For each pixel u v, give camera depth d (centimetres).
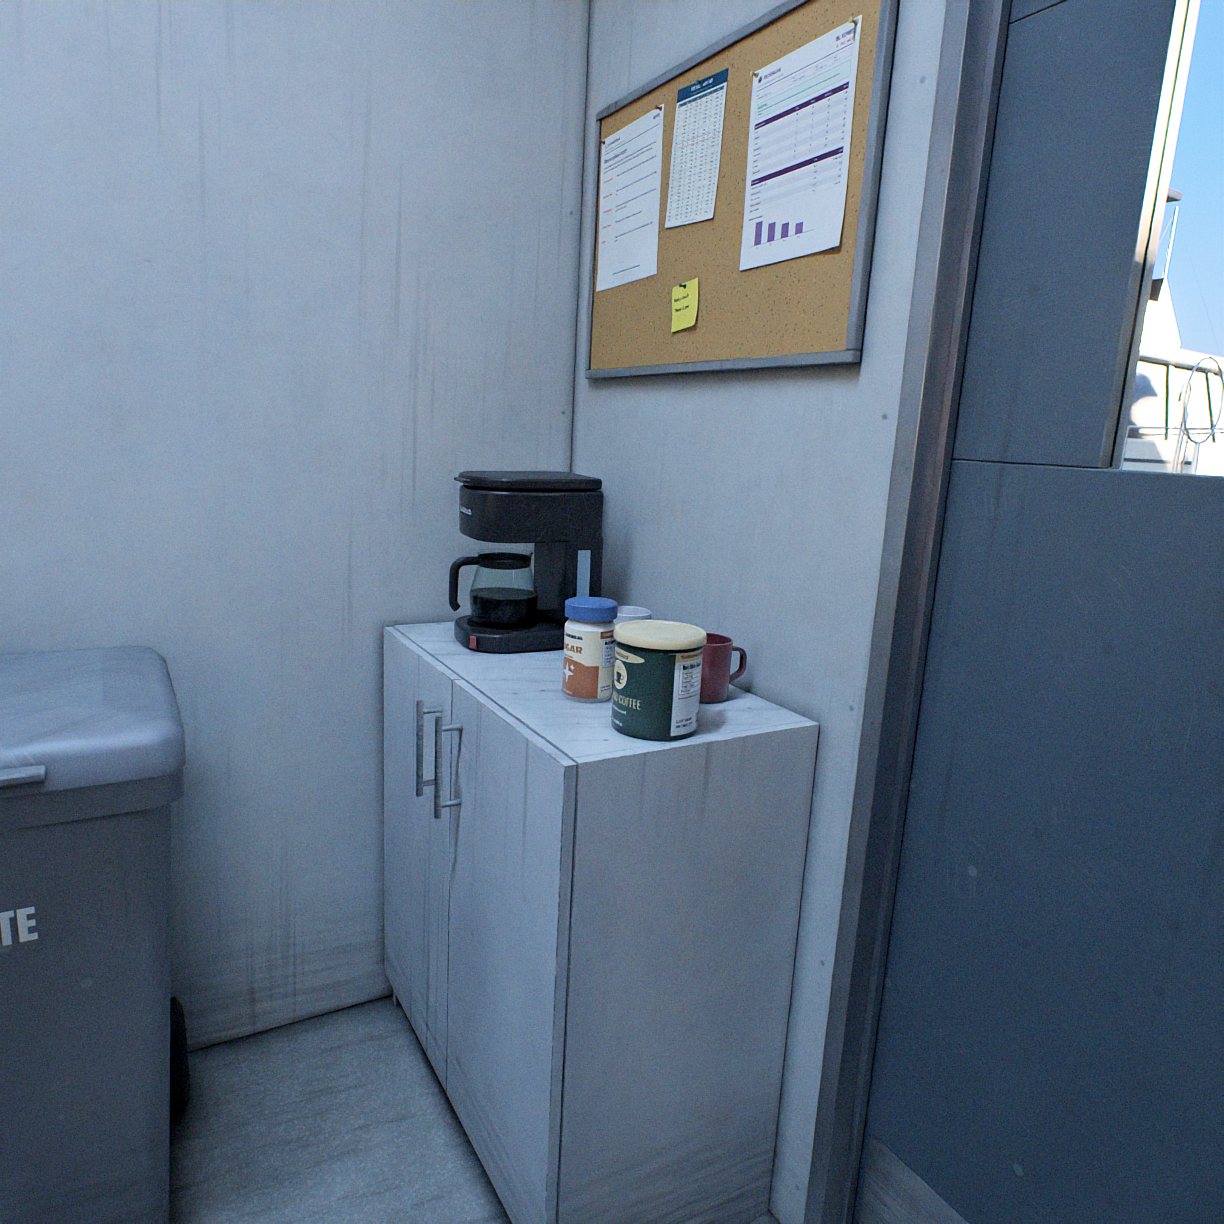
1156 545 89.8
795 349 124.8
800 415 126.7
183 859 165.2
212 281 148.1
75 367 140.9
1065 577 98.6
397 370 166.6
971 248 104.8
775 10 123.4
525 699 130.9
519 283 175.1
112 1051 115.8
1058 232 96.9
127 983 114.3
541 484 152.1
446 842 147.0
